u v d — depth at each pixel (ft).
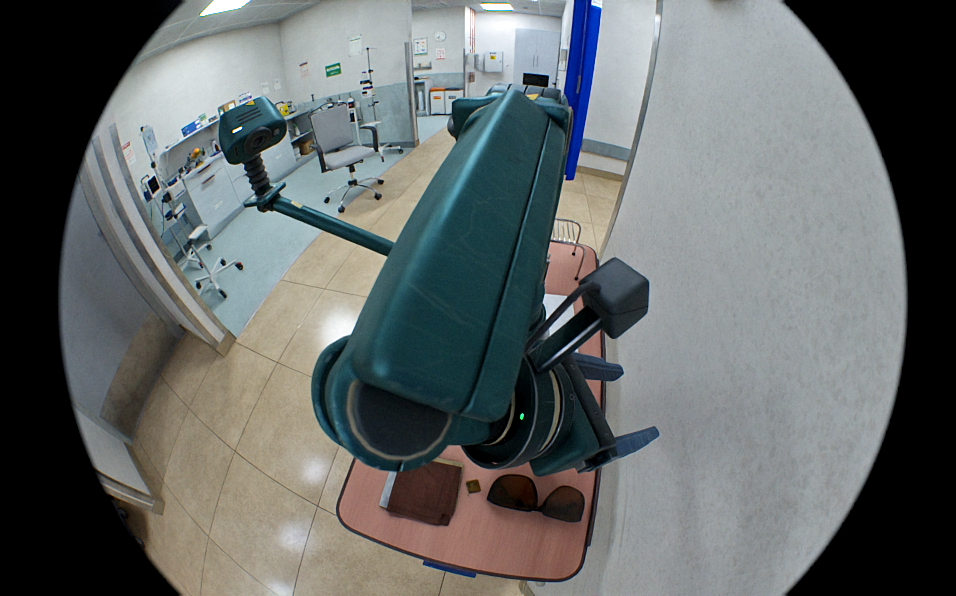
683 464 0.777
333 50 7.950
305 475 2.998
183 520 1.603
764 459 0.394
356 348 0.206
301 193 8.976
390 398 0.216
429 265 0.189
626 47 5.768
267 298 5.298
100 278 1.570
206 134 6.038
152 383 3.140
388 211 7.616
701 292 0.952
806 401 0.314
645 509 0.889
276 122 0.743
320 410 0.257
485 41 15.236
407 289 0.179
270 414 3.554
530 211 0.265
